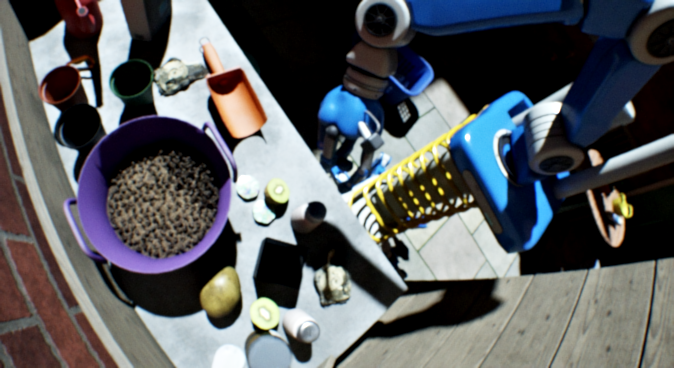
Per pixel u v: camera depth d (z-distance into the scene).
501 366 0.363
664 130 1.729
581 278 0.396
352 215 0.657
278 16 1.904
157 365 0.359
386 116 1.950
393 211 1.153
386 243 1.355
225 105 0.620
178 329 0.450
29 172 0.303
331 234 0.625
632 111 0.435
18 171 0.307
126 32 0.584
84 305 0.288
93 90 0.515
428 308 0.680
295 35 1.899
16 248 0.230
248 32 1.767
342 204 0.657
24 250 0.244
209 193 0.486
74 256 0.320
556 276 0.451
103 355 0.284
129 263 0.369
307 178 0.646
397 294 0.634
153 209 0.451
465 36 2.759
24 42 0.437
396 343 0.621
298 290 0.559
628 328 0.252
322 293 0.558
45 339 0.198
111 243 0.385
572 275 0.420
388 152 1.857
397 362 0.548
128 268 0.352
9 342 0.151
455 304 0.616
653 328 0.223
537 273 1.952
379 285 0.625
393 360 0.563
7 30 0.356
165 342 0.433
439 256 1.751
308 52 1.889
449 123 2.176
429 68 1.892
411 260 1.670
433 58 2.386
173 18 0.645
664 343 0.198
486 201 0.558
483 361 0.404
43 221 0.295
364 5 0.322
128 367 0.285
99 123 0.477
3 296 0.173
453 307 0.610
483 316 0.508
